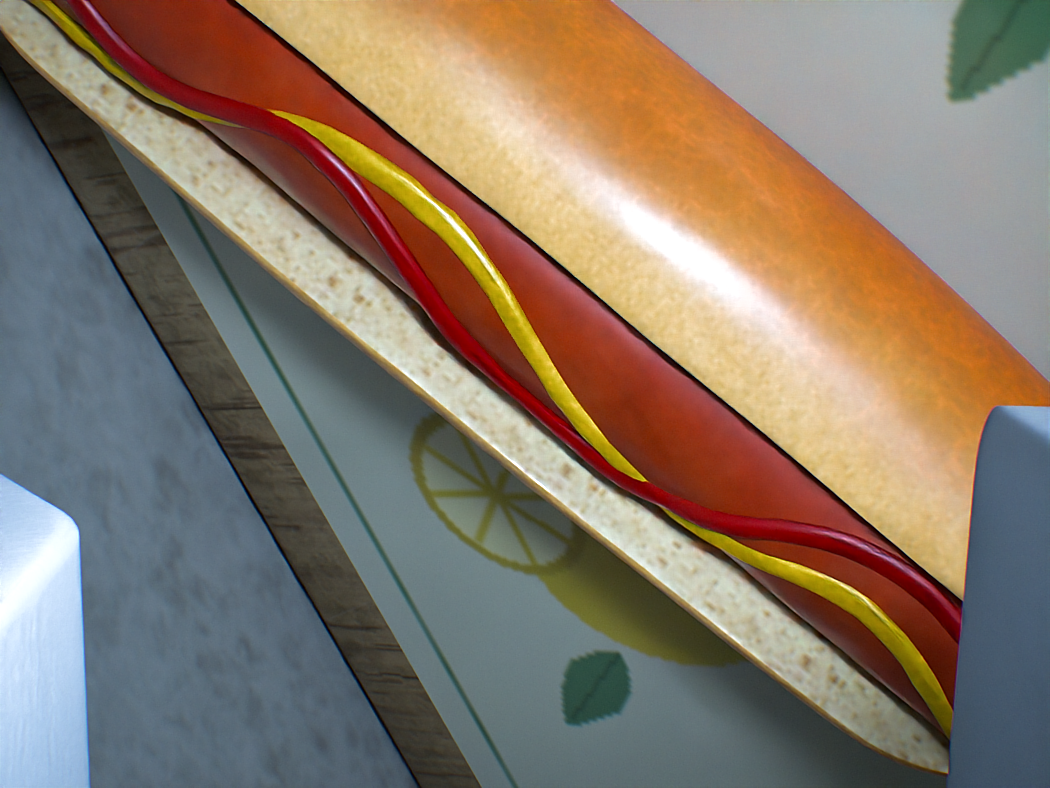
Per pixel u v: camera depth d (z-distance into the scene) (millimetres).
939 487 210
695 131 214
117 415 317
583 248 212
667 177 212
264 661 335
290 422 309
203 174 240
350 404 300
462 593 312
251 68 222
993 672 94
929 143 223
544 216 213
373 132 220
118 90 240
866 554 217
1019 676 89
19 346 305
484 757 334
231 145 233
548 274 220
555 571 297
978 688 97
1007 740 91
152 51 226
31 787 60
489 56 212
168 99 230
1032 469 88
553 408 228
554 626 305
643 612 293
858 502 212
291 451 313
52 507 70
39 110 299
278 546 338
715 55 230
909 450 210
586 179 211
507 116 212
